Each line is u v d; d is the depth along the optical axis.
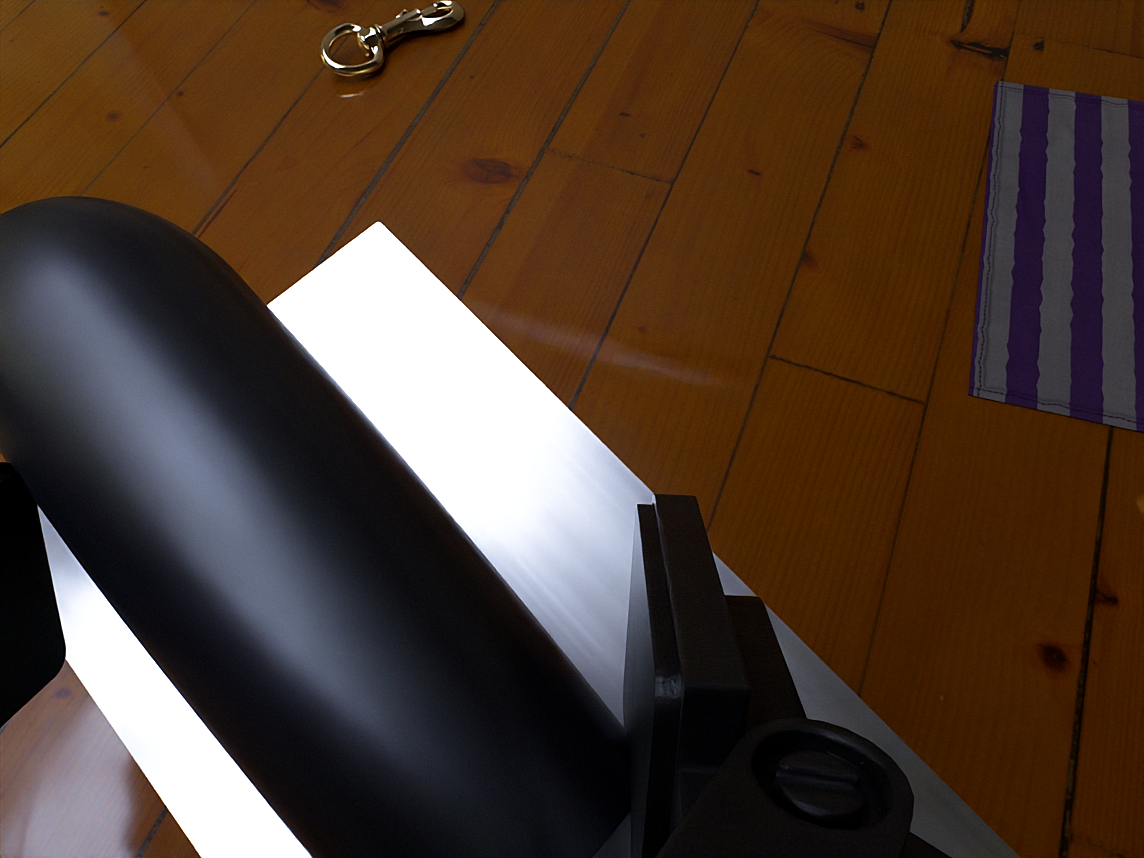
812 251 0.440
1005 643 0.336
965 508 0.365
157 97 0.532
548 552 0.167
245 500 0.085
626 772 0.084
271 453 0.089
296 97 0.524
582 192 0.470
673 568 0.076
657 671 0.063
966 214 0.446
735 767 0.054
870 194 0.457
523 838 0.076
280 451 0.089
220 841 0.150
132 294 0.095
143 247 0.101
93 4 0.585
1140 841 0.300
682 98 0.503
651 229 0.454
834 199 0.457
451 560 0.091
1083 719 0.321
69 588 0.167
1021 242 0.434
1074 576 0.348
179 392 0.090
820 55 0.515
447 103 0.513
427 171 0.486
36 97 0.539
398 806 0.076
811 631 0.343
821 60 0.512
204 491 0.085
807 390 0.399
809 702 0.156
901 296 0.423
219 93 0.530
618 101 0.505
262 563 0.083
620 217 0.460
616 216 0.460
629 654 0.095
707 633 0.065
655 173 0.474
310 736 0.079
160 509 0.085
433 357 0.183
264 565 0.083
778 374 0.405
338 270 0.191
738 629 0.081
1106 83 0.488
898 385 0.398
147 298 0.096
